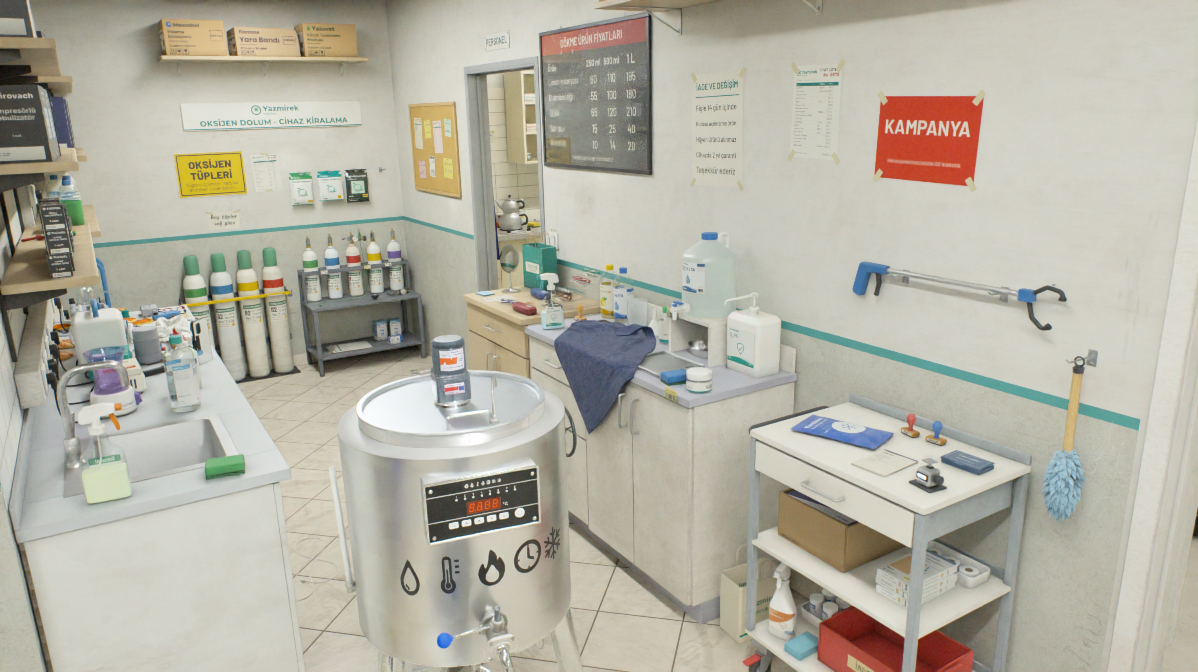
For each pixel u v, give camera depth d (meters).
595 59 3.758
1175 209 1.860
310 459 4.516
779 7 2.773
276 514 2.228
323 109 5.928
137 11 5.230
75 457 2.241
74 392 2.880
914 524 2.025
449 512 1.937
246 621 2.247
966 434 2.346
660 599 3.143
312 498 4.055
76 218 3.725
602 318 3.794
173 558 2.112
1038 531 2.270
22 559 1.933
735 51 2.986
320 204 6.070
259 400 5.485
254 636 2.268
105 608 2.052
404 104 6.005
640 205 3.652
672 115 3.357
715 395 2.759
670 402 2.815
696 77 3.191
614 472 3.221
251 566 2.222
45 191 5.179
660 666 2.765
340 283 6.130
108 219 5.389
